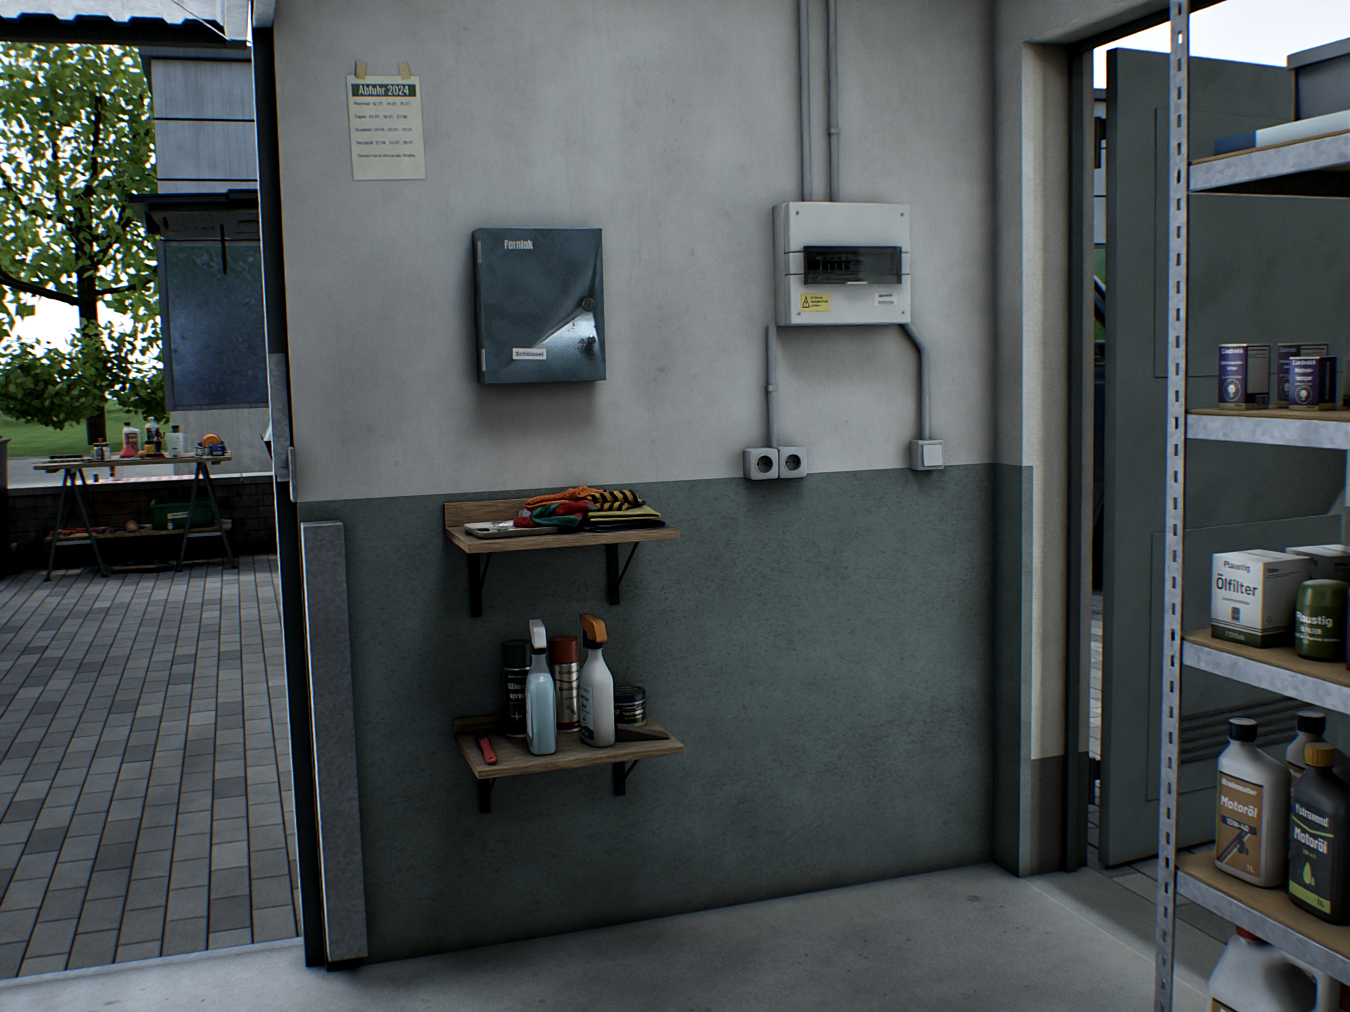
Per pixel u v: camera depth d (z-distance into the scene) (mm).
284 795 3948
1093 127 3048
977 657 3221
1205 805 3328
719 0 2852
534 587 2844
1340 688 1653
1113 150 3028
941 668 3191
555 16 2741
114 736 4625
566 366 2735
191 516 8522
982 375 3151
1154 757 3231
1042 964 2725
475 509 2774
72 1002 2649
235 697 5147
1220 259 3179
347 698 2673
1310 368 1780
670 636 2956
